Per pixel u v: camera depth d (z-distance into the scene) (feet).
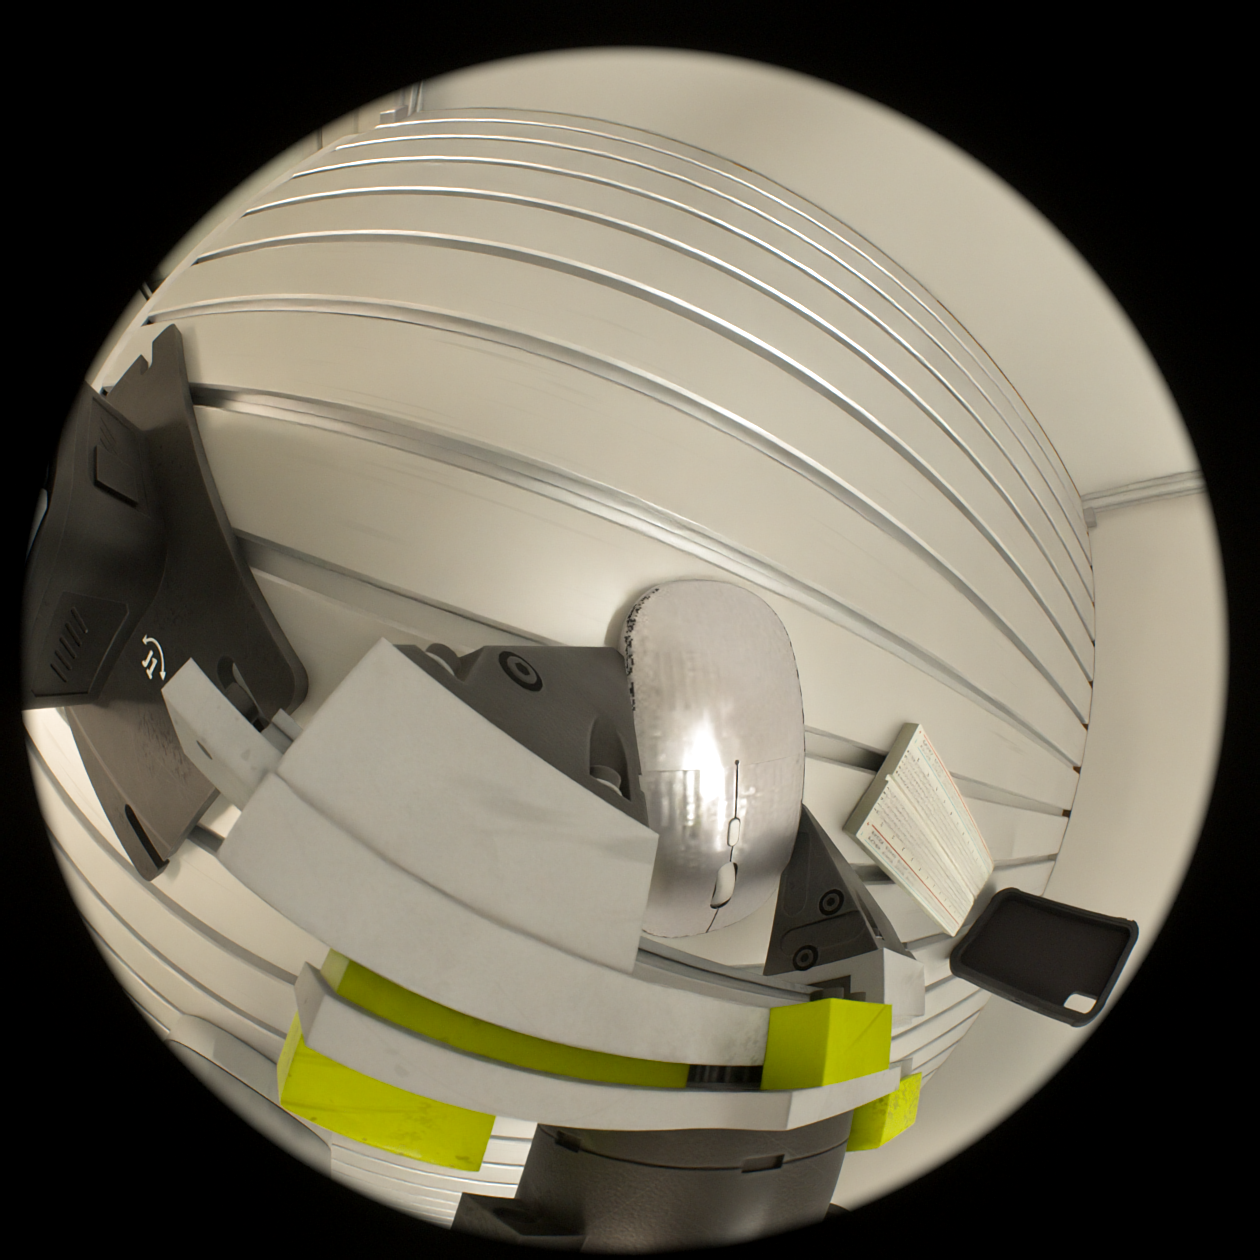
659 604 0.405
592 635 0.423
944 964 0.626
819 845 0.399
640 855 0.172
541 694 0.220
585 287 0.430
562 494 0.458
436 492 0.384
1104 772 0.781
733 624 0.409
